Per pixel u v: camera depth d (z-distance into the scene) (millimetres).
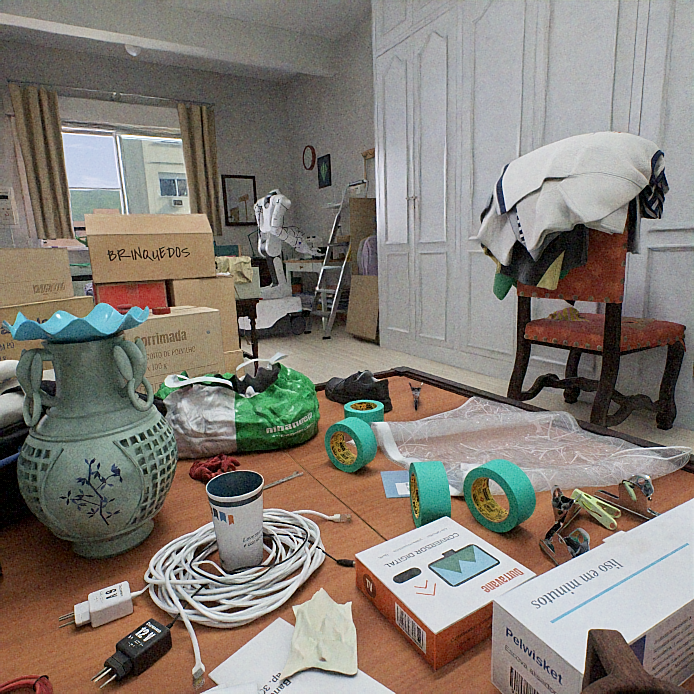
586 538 678
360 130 4849
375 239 4171
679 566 553
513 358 2769
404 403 1513
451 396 1565
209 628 629
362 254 4160
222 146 5887
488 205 2005
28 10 3687
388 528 839
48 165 4913
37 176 4854
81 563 775
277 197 4418
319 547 759
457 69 2842
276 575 684
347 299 5061
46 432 723
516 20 2453
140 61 5304
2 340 1354
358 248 4229
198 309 1856
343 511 899
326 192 5629
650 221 2014
